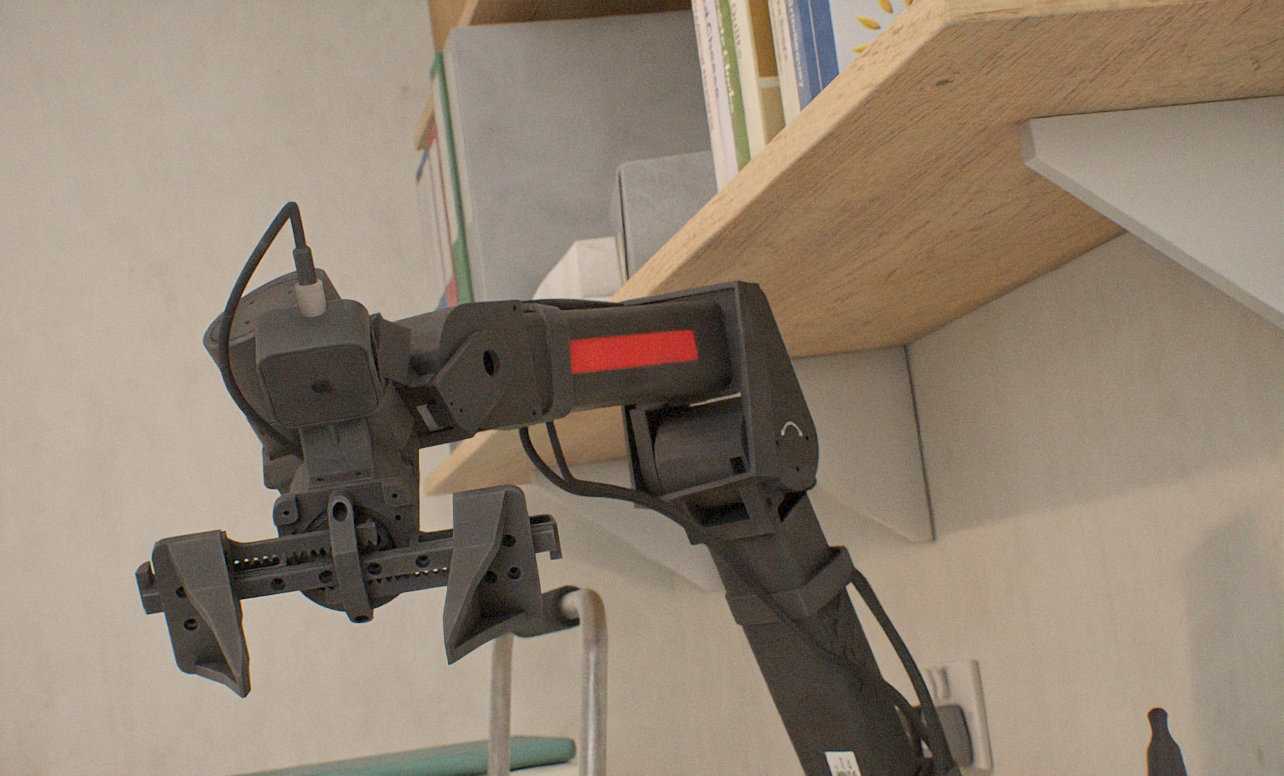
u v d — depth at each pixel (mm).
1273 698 1314
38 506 2691
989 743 1775
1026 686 1689
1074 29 905
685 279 1384
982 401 1715
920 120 1031
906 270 1466
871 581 2030
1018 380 1640
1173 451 1405
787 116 1311
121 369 2731
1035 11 877
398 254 2813
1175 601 1425
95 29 2782
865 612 2058
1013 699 1718
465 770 2104
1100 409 1505
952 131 1064
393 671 2741
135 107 2778
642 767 2781
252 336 976
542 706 2769
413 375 1042
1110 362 1482
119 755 2669
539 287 2055
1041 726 1668
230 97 2801
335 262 2797
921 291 1568
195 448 2734
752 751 2521
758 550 1273
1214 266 1064
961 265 1476
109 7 2789
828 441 1842
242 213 2784
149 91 2784
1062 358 1558
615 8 2289
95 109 2768
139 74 2784
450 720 2746
